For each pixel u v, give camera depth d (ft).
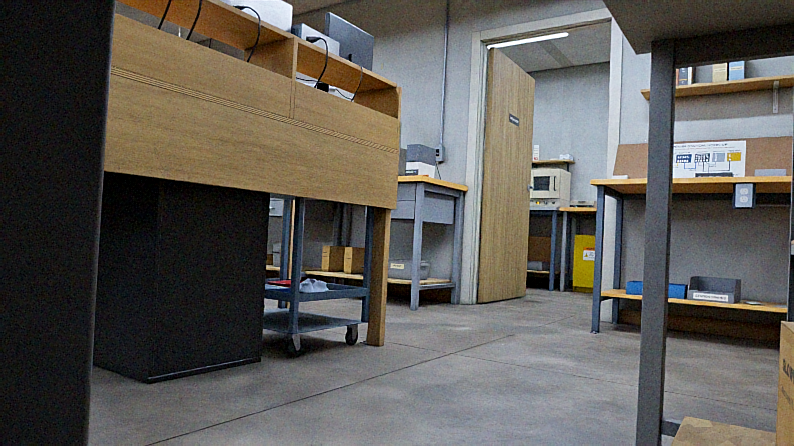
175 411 4.482
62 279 0.432
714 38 3.131
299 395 5.130
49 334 0.425
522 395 5.509
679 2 2.772
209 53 5.114
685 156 10.554
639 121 11.360
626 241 11.398
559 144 21.014
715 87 10.170
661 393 3.195
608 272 11.533
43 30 0.414
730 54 3.082
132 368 5.367
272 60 6.207
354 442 4.017
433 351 7.517
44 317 0.421
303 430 4.210
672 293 9.662
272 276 17.286
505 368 6.687
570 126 20.801
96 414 4.295
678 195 10.686
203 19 5.641
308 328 6.888
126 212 5.560
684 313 10.714
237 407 4.677
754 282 10.072
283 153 5.936
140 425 4.115
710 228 10.528
